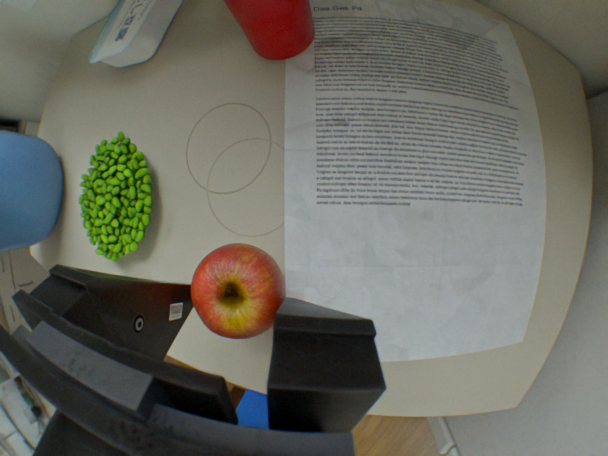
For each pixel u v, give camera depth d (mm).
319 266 164
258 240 170
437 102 139
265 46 134
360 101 148
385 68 142
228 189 170
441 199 147
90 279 52
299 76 152
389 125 147
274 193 165
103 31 132
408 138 146
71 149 199
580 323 122
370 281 160
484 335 149
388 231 155
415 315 157
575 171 117
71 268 55
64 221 211
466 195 143
